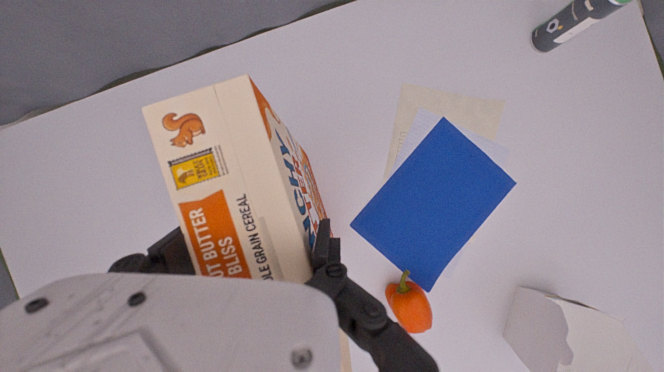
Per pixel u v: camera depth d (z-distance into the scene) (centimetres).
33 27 27.9
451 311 42.6
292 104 41.6
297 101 41.7
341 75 41.7
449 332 42.7
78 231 41.3
